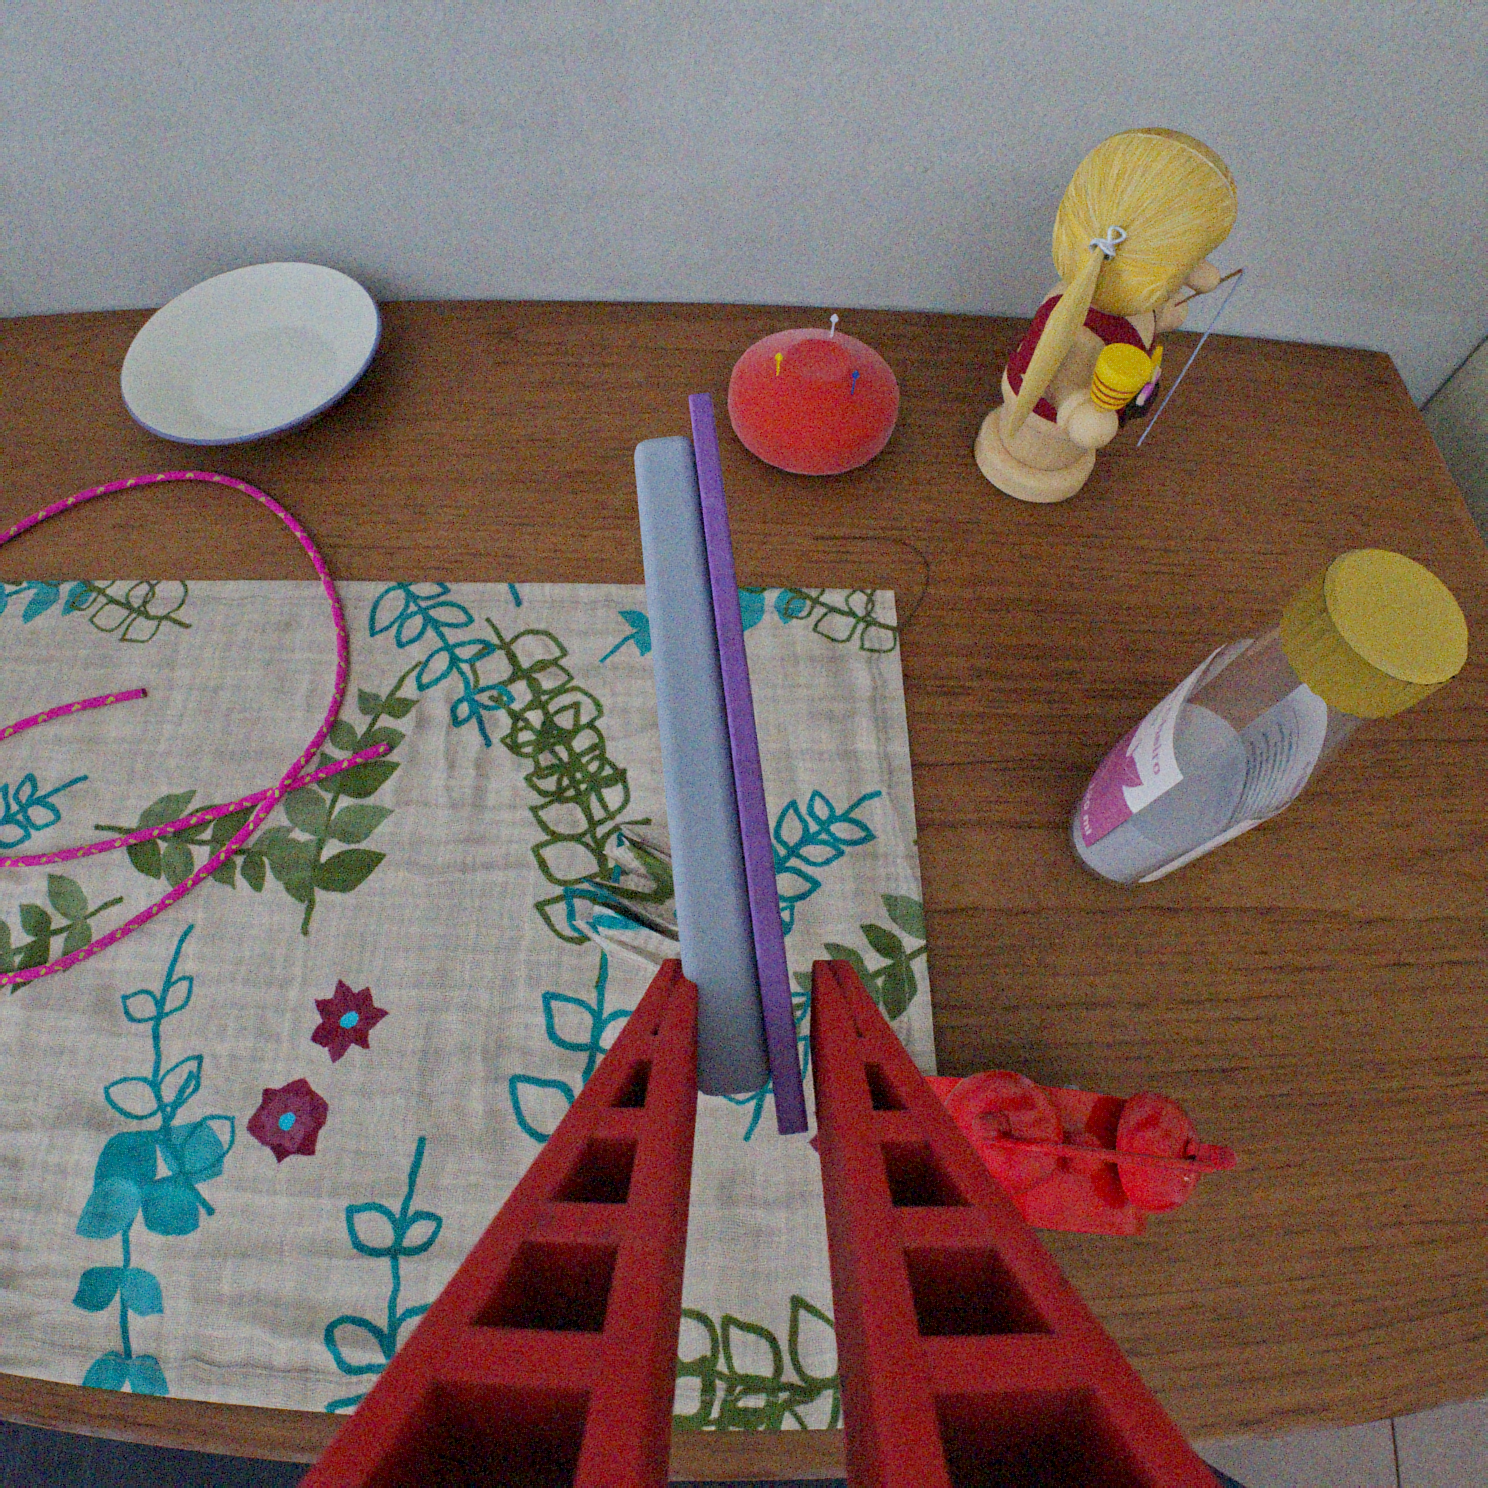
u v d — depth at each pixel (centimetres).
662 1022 8.0
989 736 29.0
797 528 32.5
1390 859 27.4
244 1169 22.3
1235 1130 23.6
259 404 33.6
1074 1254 22.2
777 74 29.3
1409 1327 21.3
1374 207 32.6
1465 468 39.9
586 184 33.3
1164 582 32.1
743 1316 21.3
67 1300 20.5
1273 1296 21.7
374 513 32.3
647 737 28.4
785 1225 22.3
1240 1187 23.0
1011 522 33.1
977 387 36.3
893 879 26.5
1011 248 35.7
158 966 24.5
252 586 30.5
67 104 28.8
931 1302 5.5
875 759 28.3
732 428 34.7
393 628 29.9
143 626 29.6
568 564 31.5
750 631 30.3
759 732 28.6
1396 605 16.1
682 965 8.9
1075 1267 22.0
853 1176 6.0
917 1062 24.2
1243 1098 24.0
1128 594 31.8
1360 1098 24.1
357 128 30.8
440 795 27.2
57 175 31.5
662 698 9.7
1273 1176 23.1
